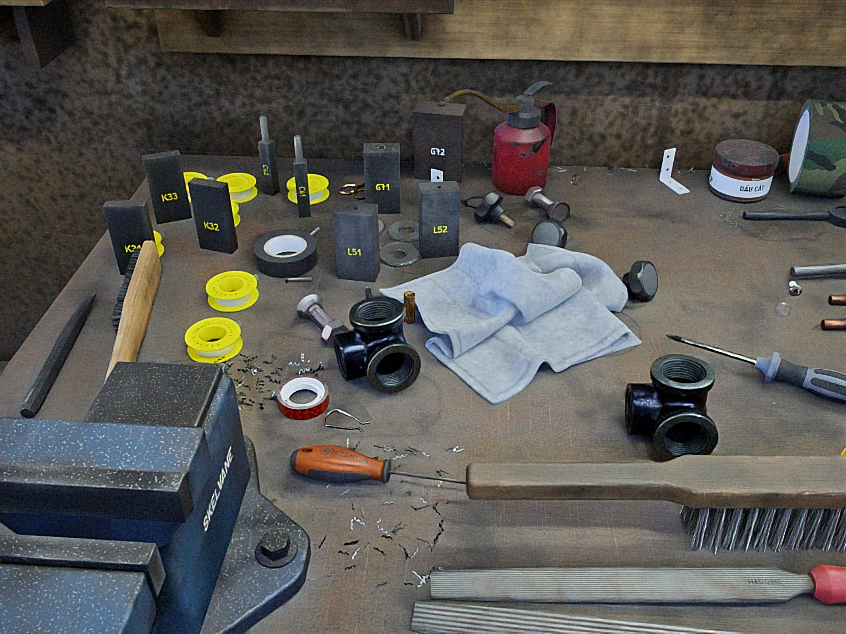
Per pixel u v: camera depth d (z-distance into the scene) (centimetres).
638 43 94.7
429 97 104.1
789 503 54.3
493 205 91.6
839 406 69.4
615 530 59.1
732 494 53.9
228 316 80.1
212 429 51.2
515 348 73.3
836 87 99.3
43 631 33.7
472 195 99.0
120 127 109.9
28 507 41.1
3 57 105.4
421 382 72.2
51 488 40.1
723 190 97.7
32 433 42.9
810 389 69.8
